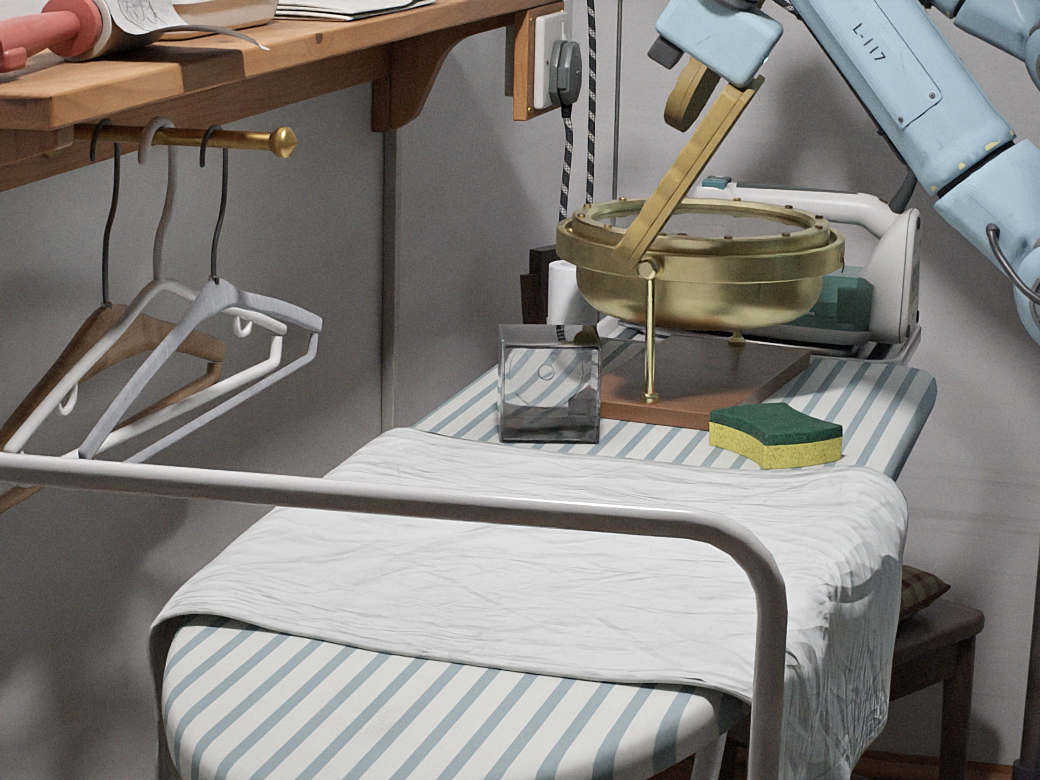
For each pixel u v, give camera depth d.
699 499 1.669
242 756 1.199
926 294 2.894
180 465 1.897
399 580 1.478
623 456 1.785
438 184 2.481
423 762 1.199
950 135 1.648
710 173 2.937
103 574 1.773
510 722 1.255
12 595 1.630
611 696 1.296
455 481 1.701
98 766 1.789
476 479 1.707
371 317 2.315
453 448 1.783
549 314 2.137
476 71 2.574
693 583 1.485
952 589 2.968
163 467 0.980
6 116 1.270
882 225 2.187
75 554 1.723
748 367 2.019
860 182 2.886
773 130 2.902
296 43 1.596
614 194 2.349
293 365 1.728
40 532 1.665
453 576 1.489
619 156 2.965
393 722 1.251
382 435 1.806
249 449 2.038
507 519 0.950
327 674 1.319
